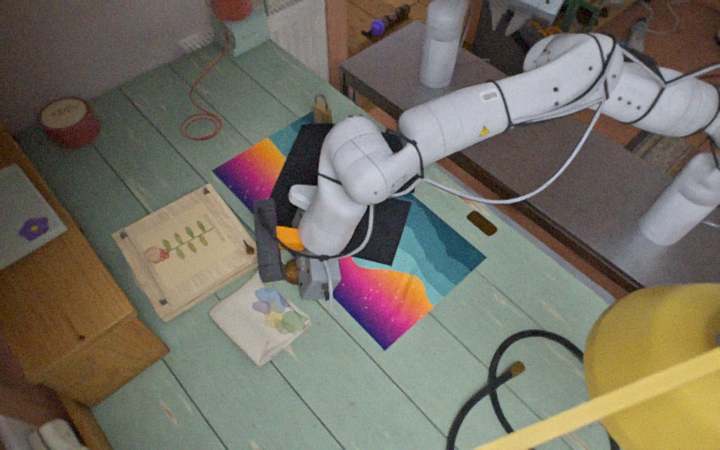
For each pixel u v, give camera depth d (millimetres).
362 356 743
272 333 747
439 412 701
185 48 1200
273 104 1040
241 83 1073
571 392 723
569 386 728
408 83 1265
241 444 668
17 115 1089
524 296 809
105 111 1011
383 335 762
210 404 695
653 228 998
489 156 1133
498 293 810
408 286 811
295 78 1089
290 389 711
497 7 774
